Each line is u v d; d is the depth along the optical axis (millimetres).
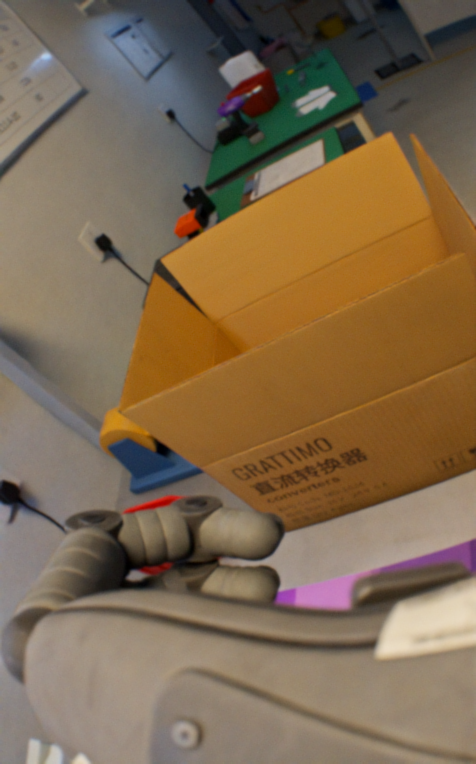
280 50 4686
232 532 109
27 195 1124
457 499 598
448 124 2731
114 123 1636
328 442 561
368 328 437
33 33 1339
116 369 1206
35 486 871
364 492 638
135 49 2056
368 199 633
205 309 764
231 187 1816
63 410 922
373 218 650
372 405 517
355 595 52
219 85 3072
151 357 621
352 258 692
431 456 582
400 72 3687
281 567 687
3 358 827
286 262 704
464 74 3057
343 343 450
